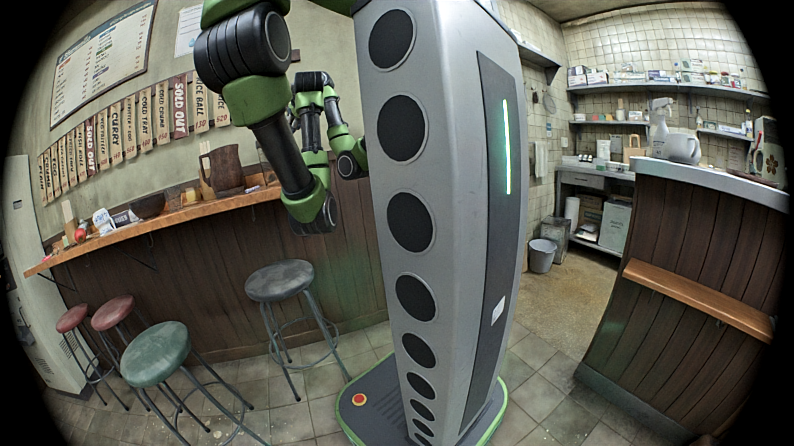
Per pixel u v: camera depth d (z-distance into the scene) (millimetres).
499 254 270
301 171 401
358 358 1071
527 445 497
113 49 328
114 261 605
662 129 397
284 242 1014
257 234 955
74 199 406
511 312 402
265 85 248
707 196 224
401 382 359
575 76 1492
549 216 1809
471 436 441
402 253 251
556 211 1842
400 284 270
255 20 174
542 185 1720
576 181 1576
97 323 355
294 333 1136
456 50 156
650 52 784
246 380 878
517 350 965
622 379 477
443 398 279
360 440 465
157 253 736
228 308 952
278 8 218
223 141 792
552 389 692
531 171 1614
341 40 876
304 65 848
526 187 334
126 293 657
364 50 202
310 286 1117
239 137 820
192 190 708
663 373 316
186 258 815
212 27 174
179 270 805
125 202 598
